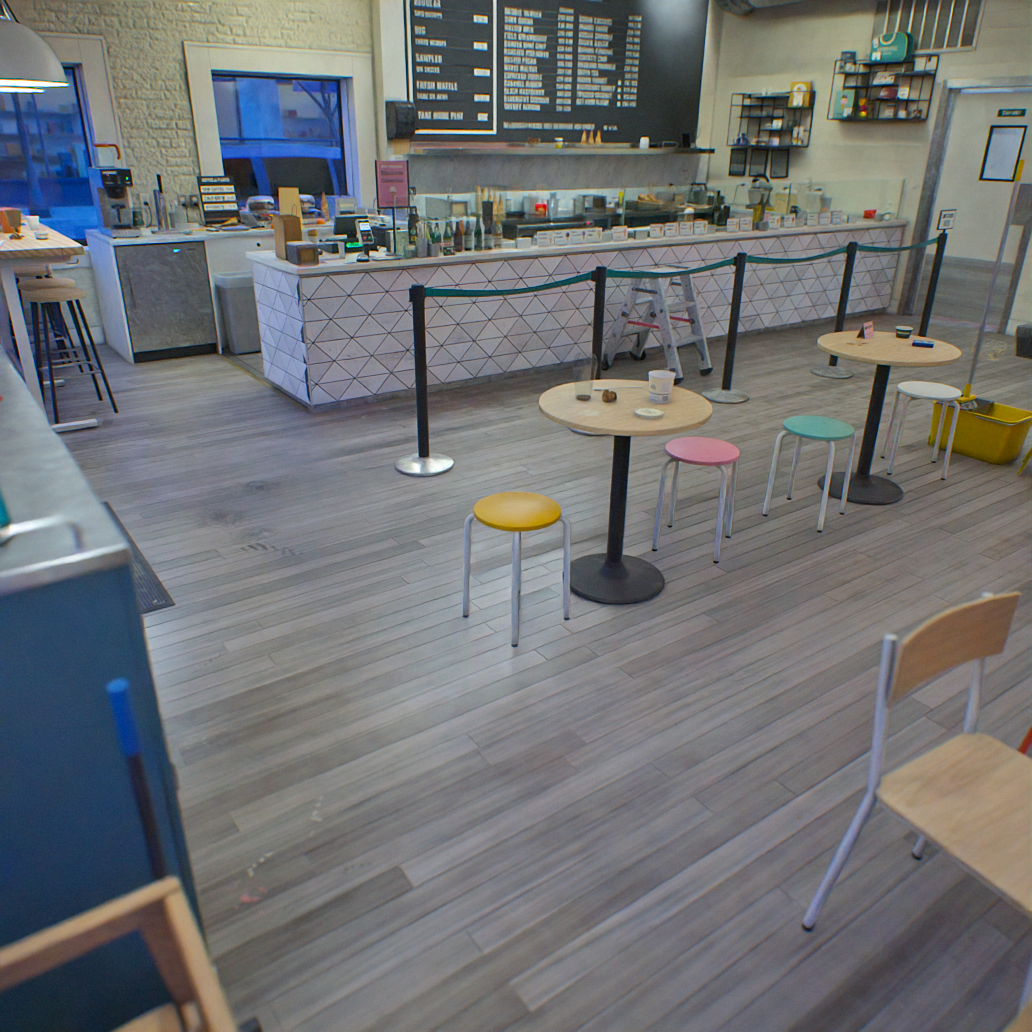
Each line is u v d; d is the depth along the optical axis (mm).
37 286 5283
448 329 5735
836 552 3682
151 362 6555
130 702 1205
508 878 2050
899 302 8600
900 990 1792
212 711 2627
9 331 5606
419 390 4376
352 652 2933
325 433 5058
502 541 3745
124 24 6453
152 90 6715
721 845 2154
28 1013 1414
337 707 2652
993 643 1777
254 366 6478
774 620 3158
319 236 7104
